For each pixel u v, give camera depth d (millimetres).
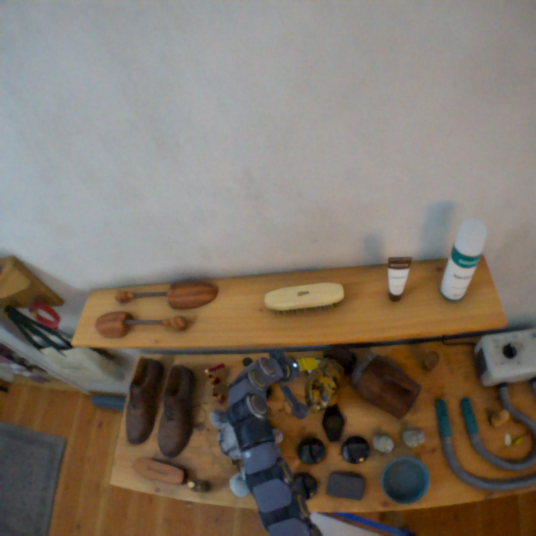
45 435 1823
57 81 393
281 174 527
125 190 570
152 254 719
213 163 517
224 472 858
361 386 821
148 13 325
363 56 359
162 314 751
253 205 586
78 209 613
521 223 552
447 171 486
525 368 714
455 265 522
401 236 620
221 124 458
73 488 1578
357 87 395
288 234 641
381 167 497
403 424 823
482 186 498
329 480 760
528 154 430
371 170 504
